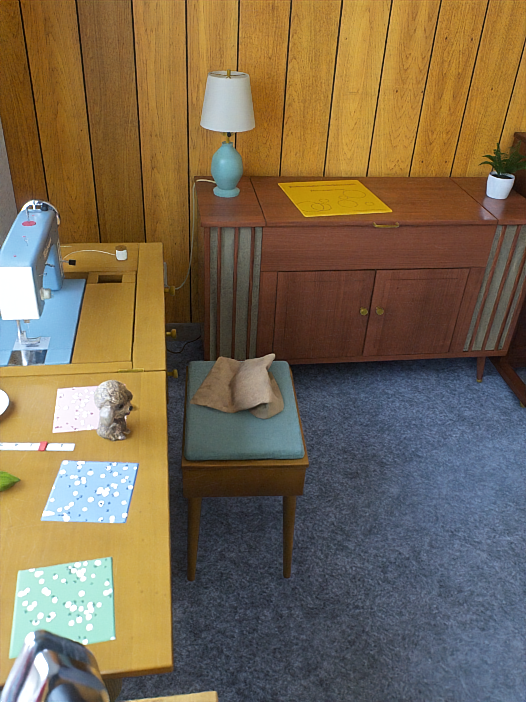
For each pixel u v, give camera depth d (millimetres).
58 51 2055
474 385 2580
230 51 2131
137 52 2091
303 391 2486
